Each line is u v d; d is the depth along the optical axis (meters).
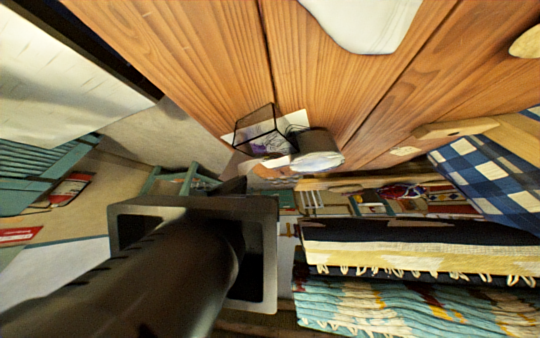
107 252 1.059
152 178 1.426
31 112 0.211
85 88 0.174
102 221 1.063
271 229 0.058
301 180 0.598
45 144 0.309
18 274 0.719
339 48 0.116
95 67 0.149
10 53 0.134
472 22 0.102
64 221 0.890
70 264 0.883
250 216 0.059
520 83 0.156
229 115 0.195
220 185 0.106
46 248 0.810
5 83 0.164
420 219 0.254
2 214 0.533
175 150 1.165
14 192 0.564
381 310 0.157
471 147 0.341
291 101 0.173
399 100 0.176
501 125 0.201
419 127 0.233
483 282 0.163
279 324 1.919
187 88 0.150
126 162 1.294
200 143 1.056
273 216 0.057
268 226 0.058
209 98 0.164
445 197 1.136
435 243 0.178
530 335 0.125
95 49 0.152
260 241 0.073
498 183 0.301
